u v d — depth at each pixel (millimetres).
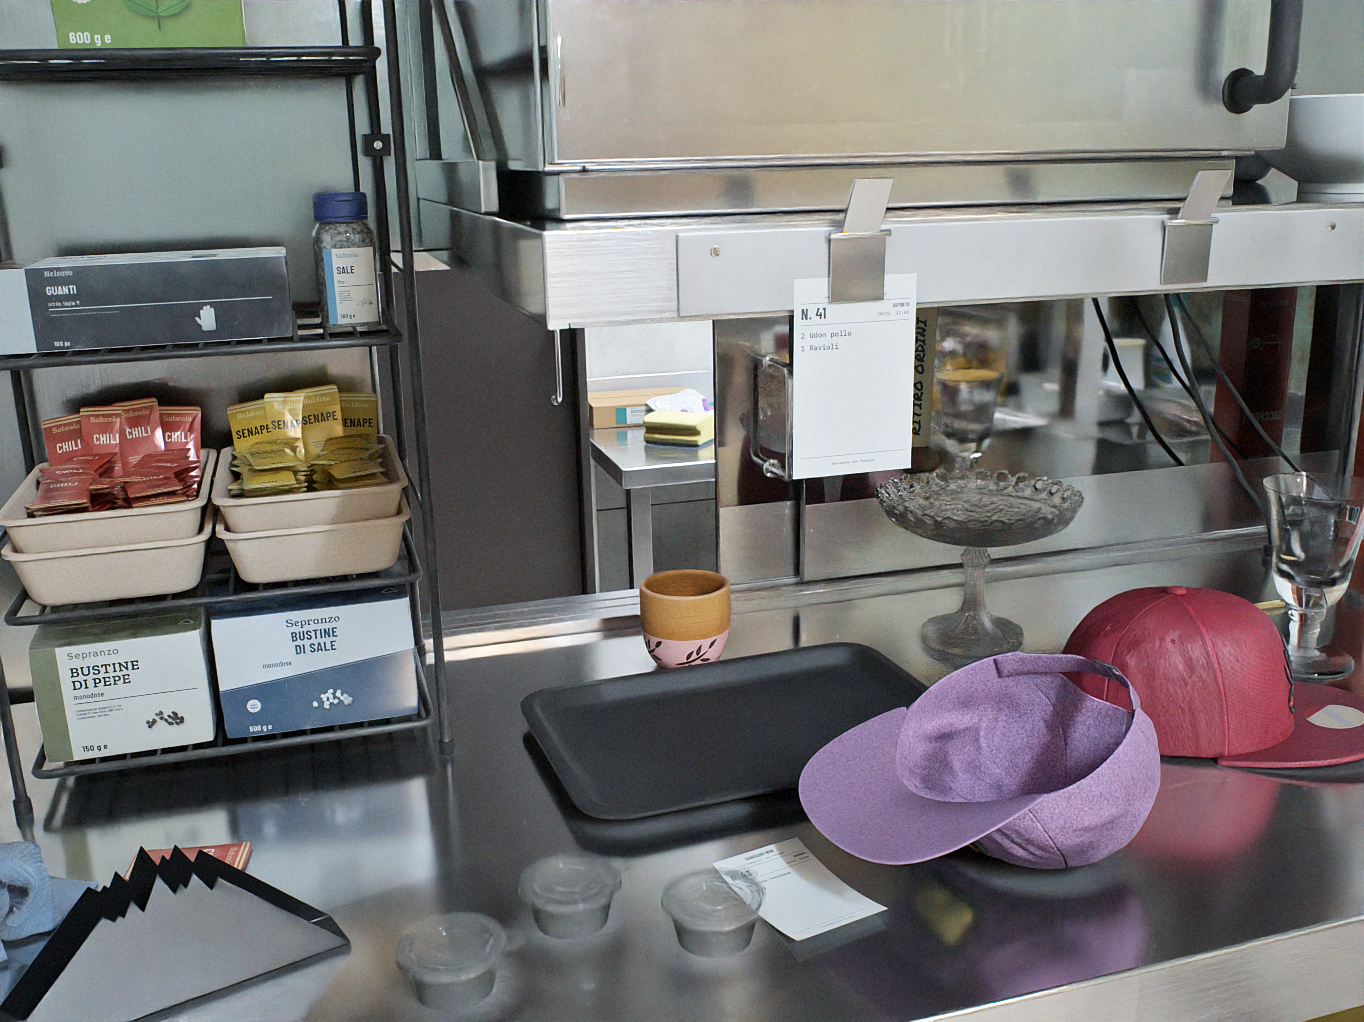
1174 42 773
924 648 1324
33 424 1197
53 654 1020
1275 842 940
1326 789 1014
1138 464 1572
